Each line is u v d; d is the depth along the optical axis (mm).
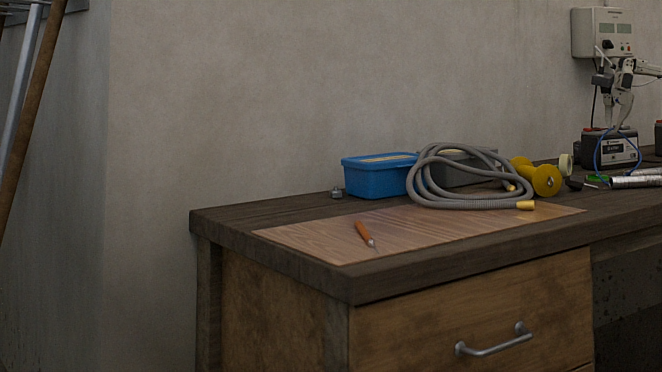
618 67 1737
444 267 1055
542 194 1479
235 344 1287
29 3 1690
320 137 1588
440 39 1829
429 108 1791
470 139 1871
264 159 1500
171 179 1375
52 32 1472
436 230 1195
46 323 1586
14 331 1836
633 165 1891
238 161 1463
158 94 1370
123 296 1306
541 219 1270
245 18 1494
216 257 1340
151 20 1371
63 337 1472
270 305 1195
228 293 1319
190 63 1414
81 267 1396
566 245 1228
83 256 1389
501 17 1974
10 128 1614
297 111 1556
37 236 1691
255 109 1495
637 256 2294
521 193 1484
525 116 2009
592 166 1839
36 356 1643
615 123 2267
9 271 1919
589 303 1267
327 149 1597
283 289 1164
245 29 1492
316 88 1590
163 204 1362
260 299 1223
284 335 1155
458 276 1070
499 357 1122
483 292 1110
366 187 1470
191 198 1397
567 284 1234
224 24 1464
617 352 2197
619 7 2321
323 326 1067
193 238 1394
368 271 975
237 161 1462
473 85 1891
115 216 1307
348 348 976
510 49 1988
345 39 1647
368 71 1682
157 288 1345
